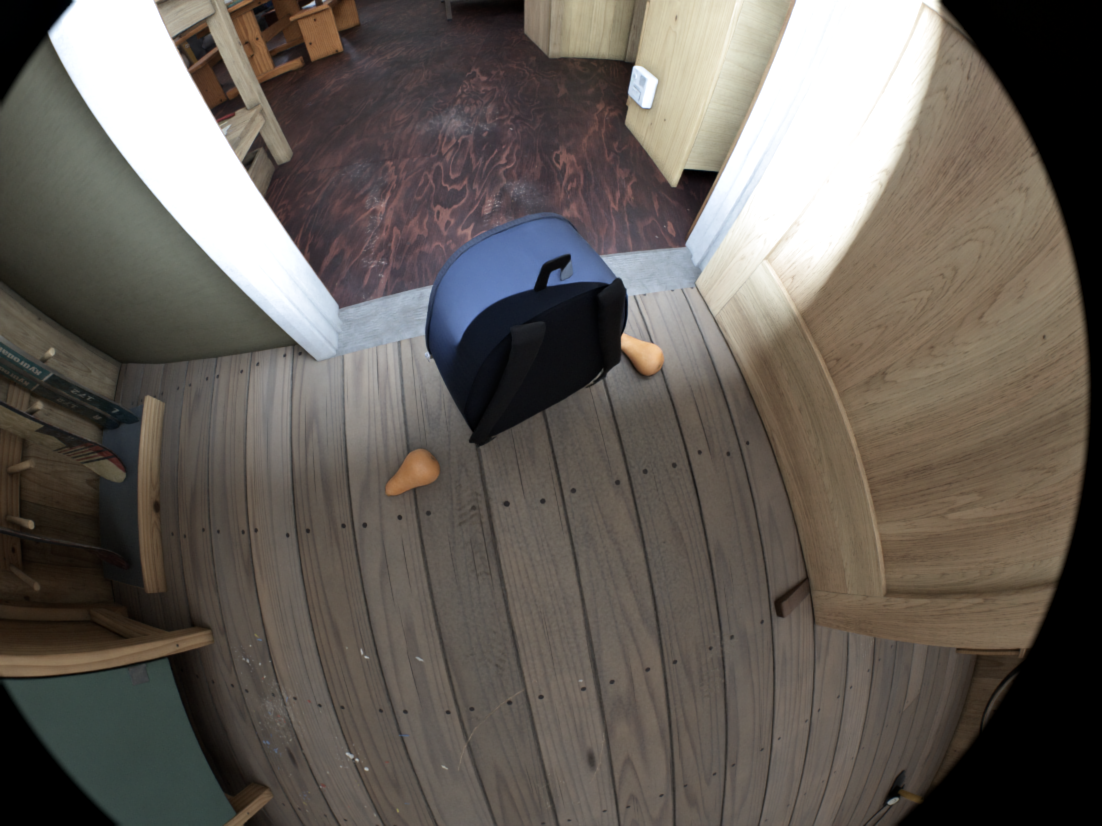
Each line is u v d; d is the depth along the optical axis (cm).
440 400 73.0
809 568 55.9
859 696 40.5
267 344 75.9
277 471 68.2
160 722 24.6
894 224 25.9
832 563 48.6
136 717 19.8
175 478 67.0
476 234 87.6
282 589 59.6
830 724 39.4
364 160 102.3
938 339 23.7
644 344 70.3
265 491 66.7
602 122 107.9
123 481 61.9
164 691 30.9
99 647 22.1
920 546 27.4
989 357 14.8
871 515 39.0
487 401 48.1
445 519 65.2
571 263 33.4
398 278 83.5
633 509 64.9
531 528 64.4
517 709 51.9
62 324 48.9
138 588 55.4
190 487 66.4
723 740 44.7
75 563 42.1
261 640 55.0
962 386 20.3
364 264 85.5
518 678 54.4
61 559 36.9
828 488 50.3
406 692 53.1
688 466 67.4
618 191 93.3
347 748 46.9
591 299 36.8
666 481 66.5
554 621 58.3
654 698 51.2
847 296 39.7
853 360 41.7
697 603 57.8
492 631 57.9
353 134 109.8
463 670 55.1
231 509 65.1
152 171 22.7
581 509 65.3
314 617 58.0
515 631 57.8
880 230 28.9
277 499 66.2
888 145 20.6
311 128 115.7
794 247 47.9
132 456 64.5
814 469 54.1
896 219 25.2
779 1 29.1
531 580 61.1
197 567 59.8
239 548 62.1
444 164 98.7
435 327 45.6
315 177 101.0
